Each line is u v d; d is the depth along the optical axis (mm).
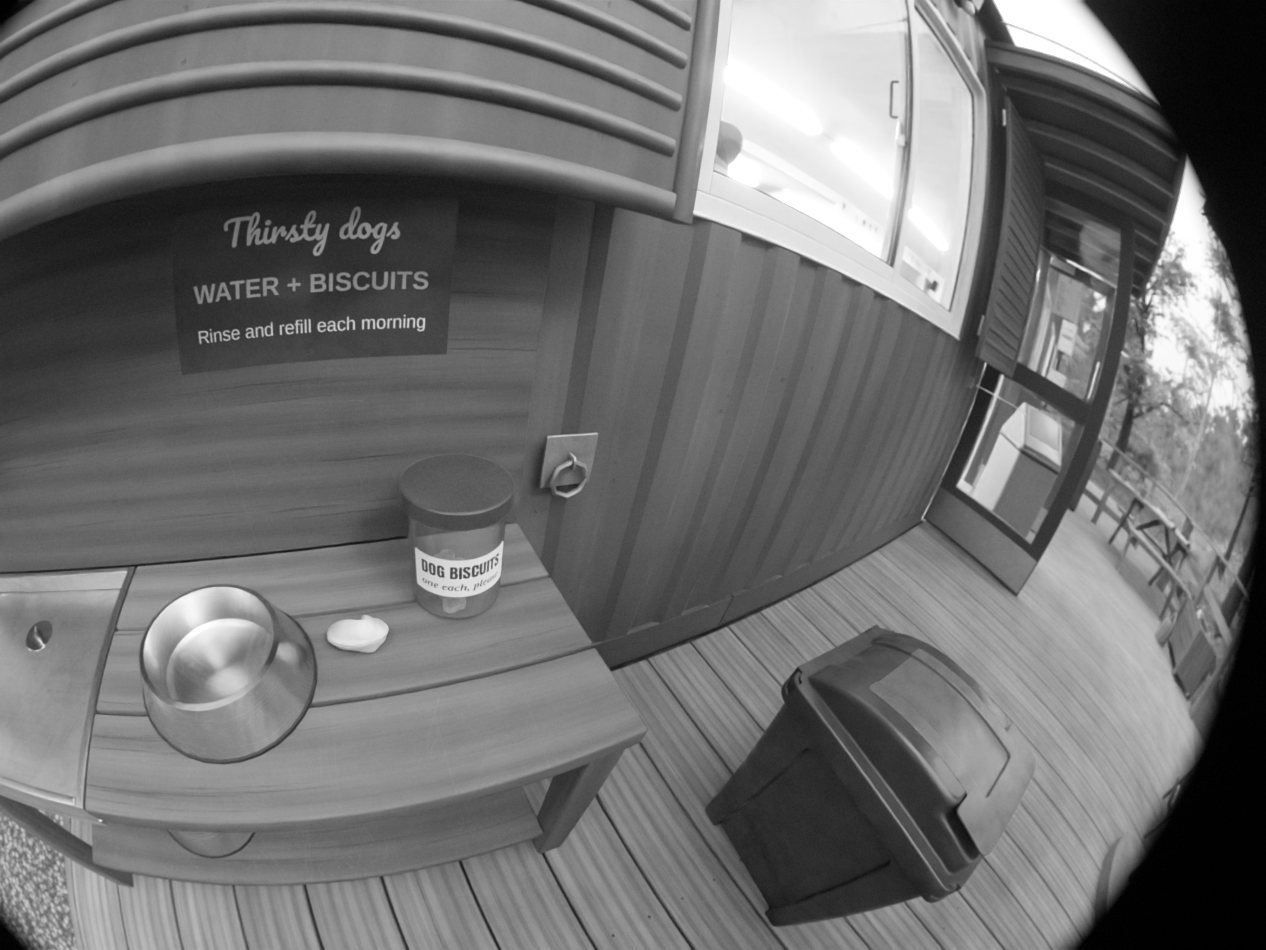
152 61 111
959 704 365
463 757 326
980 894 291
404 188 368
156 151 155
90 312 265
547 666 428
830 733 416
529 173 313
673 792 727
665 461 724
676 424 693
